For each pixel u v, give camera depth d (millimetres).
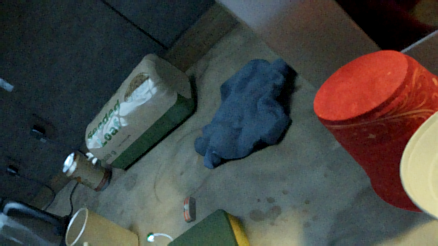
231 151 401
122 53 689
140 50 674
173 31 626
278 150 359
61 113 880
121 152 660
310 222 290
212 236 347
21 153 1078
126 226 599
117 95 607
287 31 229
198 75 611
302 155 328
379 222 242
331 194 284
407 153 153
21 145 1041
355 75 195
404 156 153
